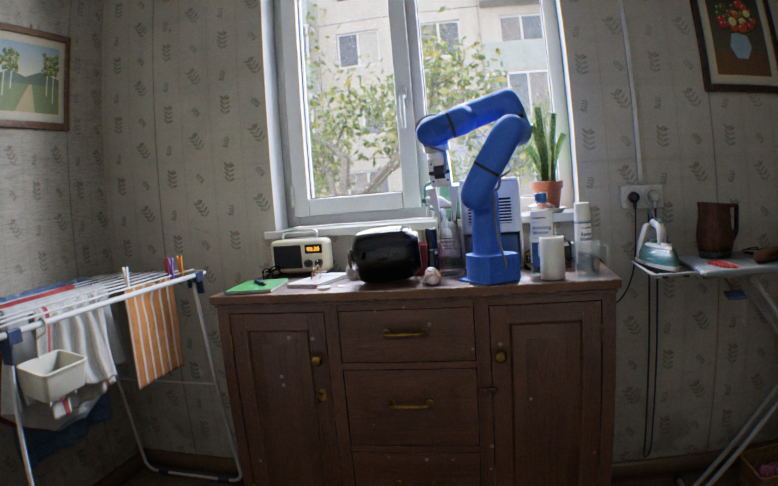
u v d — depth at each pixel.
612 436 1.511
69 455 1.861
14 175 1.703
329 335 1.641
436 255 1.652
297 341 1.668
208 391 2.257
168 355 1.912
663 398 1.900
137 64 2.160
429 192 1.673
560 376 1.525
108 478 2.057
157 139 2.175
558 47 1.953
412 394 1.613
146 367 1.774
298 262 1.994
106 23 2.173
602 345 1.491
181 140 2.153
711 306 1.831
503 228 1.753
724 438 1.864
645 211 1.846
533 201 2.037
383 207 2.126
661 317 1.873
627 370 1.917
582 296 1.488
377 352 1.619
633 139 1.827
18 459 1.570
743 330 1.813
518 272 1.564
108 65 2.190
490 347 1.564
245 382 1.716
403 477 1.650
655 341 1.886
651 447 1.870
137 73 2.164
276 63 2.167
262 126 2.079
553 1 1.934
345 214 2.180
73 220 2.039
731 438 1.858
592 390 1.510
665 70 1.774
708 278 1.454
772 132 1.711
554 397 1.535
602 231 1.884
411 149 2.081
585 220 1.618
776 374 1.797
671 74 1.771
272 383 1.699
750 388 1.825
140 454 2.312
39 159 1.838
